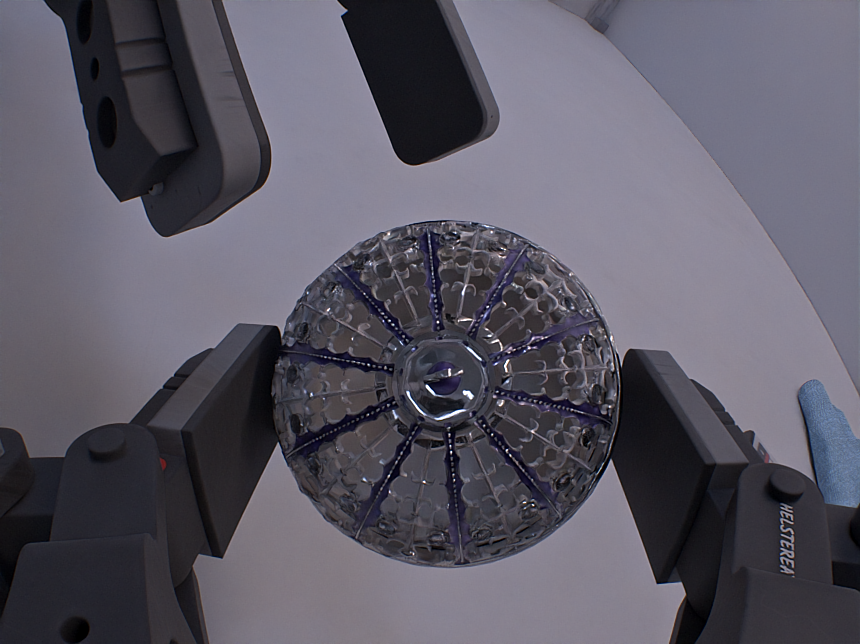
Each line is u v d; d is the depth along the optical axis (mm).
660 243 475
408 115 102
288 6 429
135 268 207
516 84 550
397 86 100
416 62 96
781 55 689
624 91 789
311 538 181
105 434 53
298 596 166
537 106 536
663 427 75
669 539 68
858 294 591
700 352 393
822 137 638
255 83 328
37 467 54
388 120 104
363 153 334
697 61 853
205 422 64
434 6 89
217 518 68
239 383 76
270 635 153
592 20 1075
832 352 598
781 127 705
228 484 72
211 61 51
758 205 749
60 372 165
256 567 165
